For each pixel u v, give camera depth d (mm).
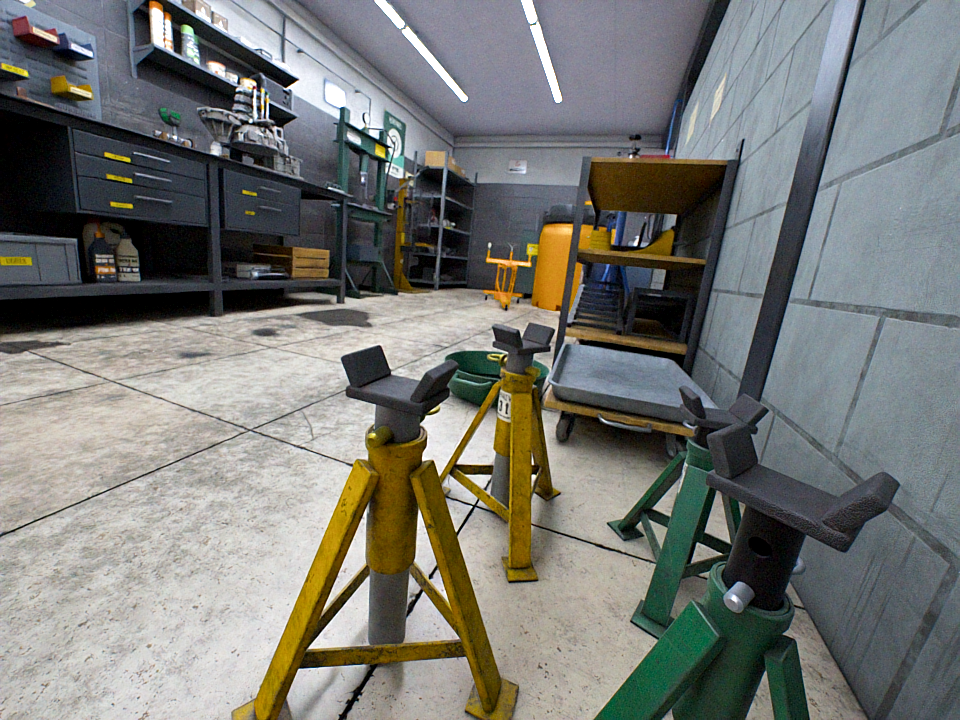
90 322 1776
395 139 4717
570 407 963
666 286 2525
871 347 510
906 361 445
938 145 447
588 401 952
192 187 1937
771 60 1138
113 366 1239
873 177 565
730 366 1068
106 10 1991
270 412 1029
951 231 411
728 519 558
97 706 348
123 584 477
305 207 3578
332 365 1503
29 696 348
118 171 1631
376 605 400
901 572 398
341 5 3090
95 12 1951
